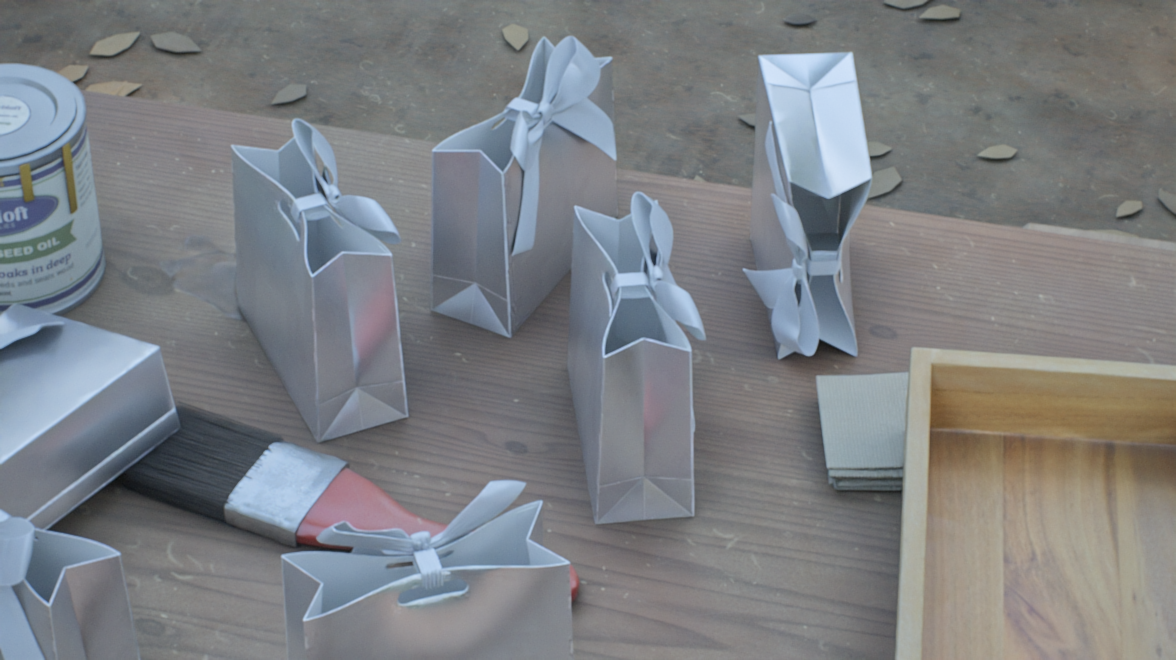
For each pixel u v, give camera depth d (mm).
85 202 1470
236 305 1495
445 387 1447
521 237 1450
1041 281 1513
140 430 1380
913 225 1548
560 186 1484
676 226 1546
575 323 1418
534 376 1454
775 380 1452
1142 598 1306
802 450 1413
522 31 3062
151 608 1330
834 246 1532
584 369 1394
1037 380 1357
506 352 1468
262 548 1360
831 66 1463
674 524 1373
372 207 1369
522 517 1241
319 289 1362
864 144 1413
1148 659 1281
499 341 1474
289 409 1434
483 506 1221
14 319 1422
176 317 1487
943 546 1330
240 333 1478
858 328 1483
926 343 1474
